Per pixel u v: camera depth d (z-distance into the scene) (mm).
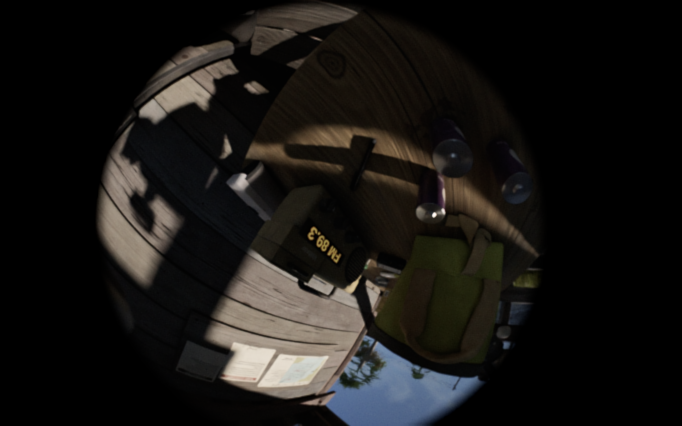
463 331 97
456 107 59
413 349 116
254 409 324
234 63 298
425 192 120
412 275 201
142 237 212
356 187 234
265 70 406
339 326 785
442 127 67
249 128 430
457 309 121
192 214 335
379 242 358
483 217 118
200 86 249
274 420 363
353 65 76
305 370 601
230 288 415
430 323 137
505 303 384
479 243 135
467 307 113
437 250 199
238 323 419
